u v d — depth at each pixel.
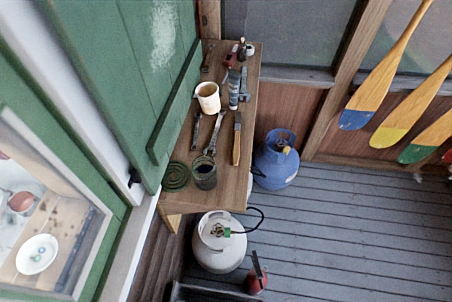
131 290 0.771
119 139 0.484
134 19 0.448
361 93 1.283
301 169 1.942
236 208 0.736
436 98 1.408
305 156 1.923
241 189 0.770
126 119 0.475
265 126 1.819
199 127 0.914
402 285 1.479
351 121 1.450
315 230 1.675
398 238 1.629
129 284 0.596
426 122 1.558
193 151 0.855
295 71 1.368
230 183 0.782
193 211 0.857
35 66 0.313
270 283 1.506
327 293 1.468
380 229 1.665
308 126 1.748
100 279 0.576
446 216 1.704
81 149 0.460
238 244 1.337
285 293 1.474
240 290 1.490
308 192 1.832
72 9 0.309
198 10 1.105
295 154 1.650
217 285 1.509
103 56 0.380
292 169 1.615
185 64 0.741
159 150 0.613
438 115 1.500
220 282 1.519
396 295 1.451
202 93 0.933
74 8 0.311
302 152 1.890
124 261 0.599
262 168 1.633
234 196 0.757
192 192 0.769
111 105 0.420
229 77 0.850
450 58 1.064
